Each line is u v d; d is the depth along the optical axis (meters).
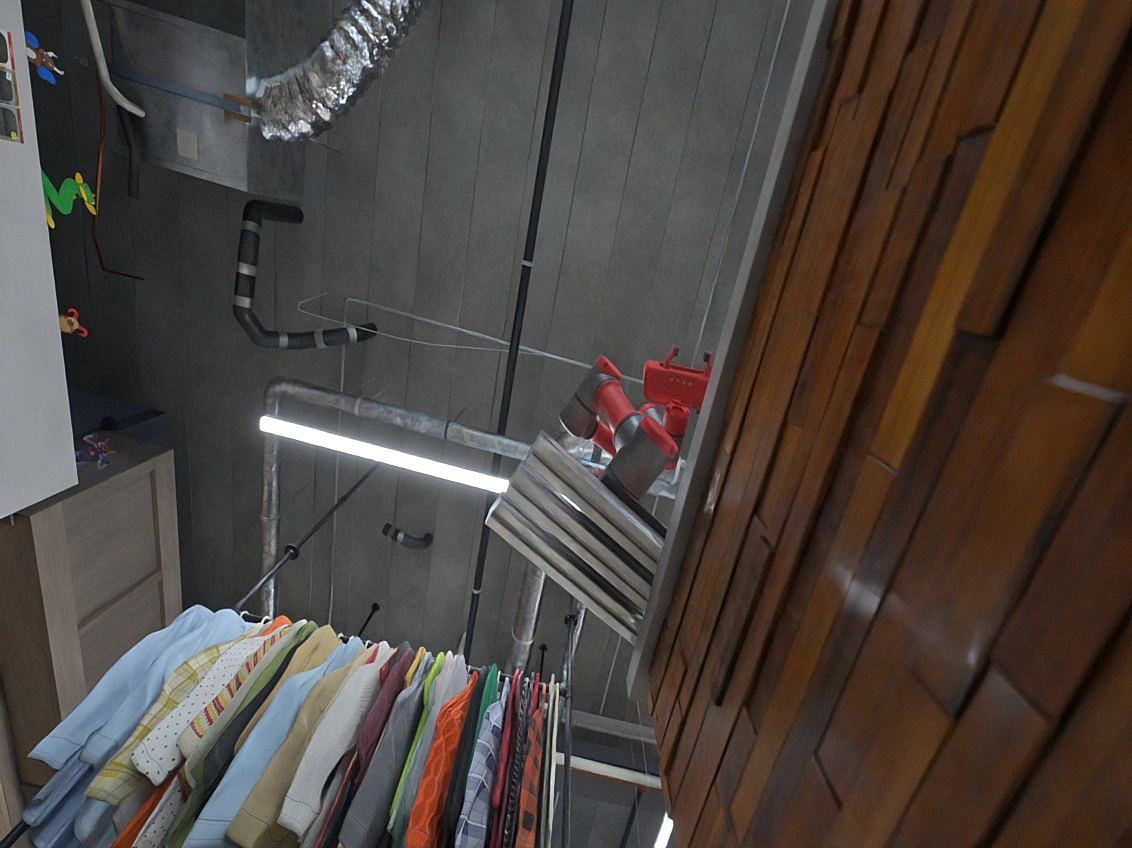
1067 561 0.179
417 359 3.749
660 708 0.609
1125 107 0.192
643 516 0.704
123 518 3.137
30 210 2.105
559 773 4.613
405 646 2.012
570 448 3.072
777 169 0.502
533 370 3.765
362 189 3.401
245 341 3.720
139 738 1.458
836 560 0.318
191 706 1.532
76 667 2.949
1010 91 0.249
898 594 0.260
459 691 2.015
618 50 3.146
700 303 3.606
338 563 4.287
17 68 1.967
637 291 3.585
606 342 3.697
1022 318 0.218
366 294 3.609
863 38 0.400
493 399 3.842
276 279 3.584
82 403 3.677
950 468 0.242
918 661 0.235
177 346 3.736
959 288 0.257
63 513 2.690
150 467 3.231
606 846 5.298
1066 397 0.189
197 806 1.389
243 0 2.291
